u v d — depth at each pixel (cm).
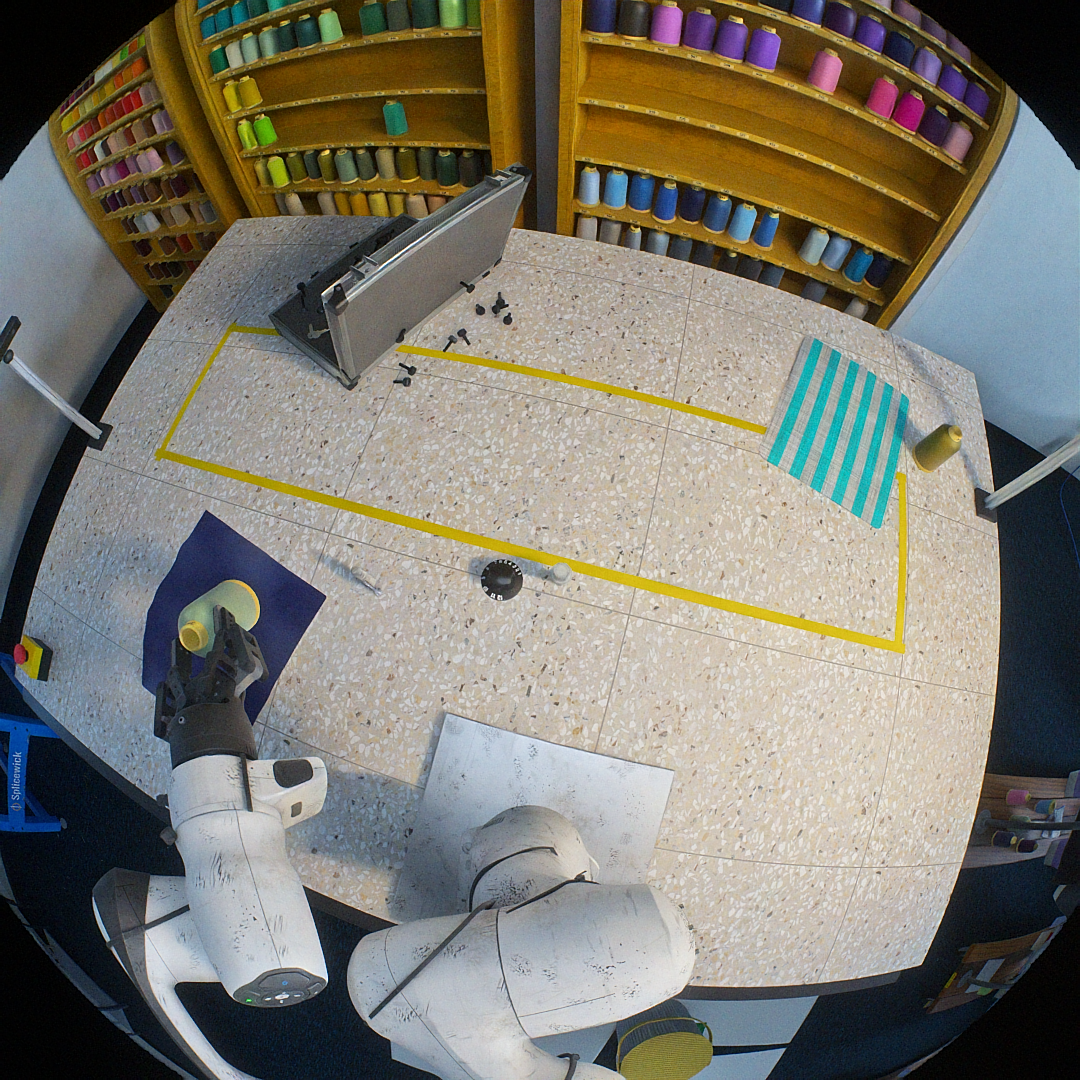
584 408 82.0
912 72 46.8
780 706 66.8
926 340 151.2
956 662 67.8
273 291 92.9
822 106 74.6
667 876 59.5
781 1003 107.1
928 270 88.9
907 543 74.6
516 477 78.1
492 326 87.8
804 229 110.2
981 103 40.0
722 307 89.9
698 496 77.1
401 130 101.7
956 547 74.3
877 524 75.5
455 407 82.2
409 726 66.4
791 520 75.9
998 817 111.7
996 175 53.4
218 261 98.0
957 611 70.6
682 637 70.3
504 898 37.7
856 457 79.4
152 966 18.2
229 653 40.8
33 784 122.7
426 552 74.3
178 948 20.8
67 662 67.2
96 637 69.0
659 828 60.7
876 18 37.4
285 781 31.7
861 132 76.0
